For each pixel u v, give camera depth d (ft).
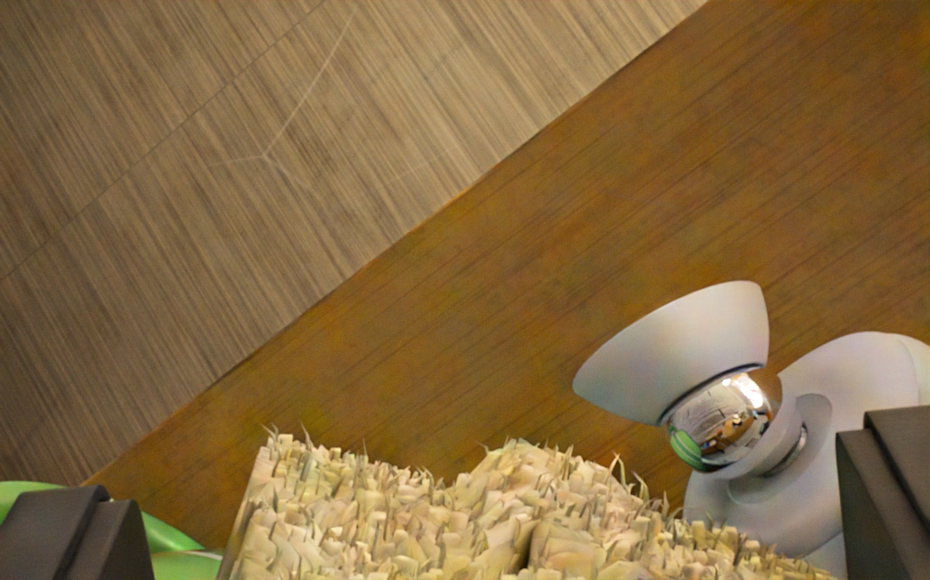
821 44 1.359
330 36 5.436
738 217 1.391
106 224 5.866
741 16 1.391
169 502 1.665
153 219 5.769
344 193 5.407
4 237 6.087
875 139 1.338
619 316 1.440
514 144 5.122
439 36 5.247
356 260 5.384
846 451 0.473
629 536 0.495
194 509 1.650
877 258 1.336
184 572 1.288
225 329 5.624
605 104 1.447
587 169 1.455
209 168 5.659
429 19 5.264
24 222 6.043
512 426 1.487
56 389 5.967
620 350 1.212
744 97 1.389
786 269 1.371
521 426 1.483
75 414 5.926
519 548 0.486
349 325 1.568
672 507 1.416
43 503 0.481
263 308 5.552
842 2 1.351
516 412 1.485
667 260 1.420
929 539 0.419
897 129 1.330
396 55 5.320
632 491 1.433
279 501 0.492
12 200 6.070
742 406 1.203
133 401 5.804
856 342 1.260
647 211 1.429
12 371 6.065
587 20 5.011
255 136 5.572
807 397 1.262
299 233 5.487
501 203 1.494
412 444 1.535
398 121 5.315
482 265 1.502
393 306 1.545
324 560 0.467
